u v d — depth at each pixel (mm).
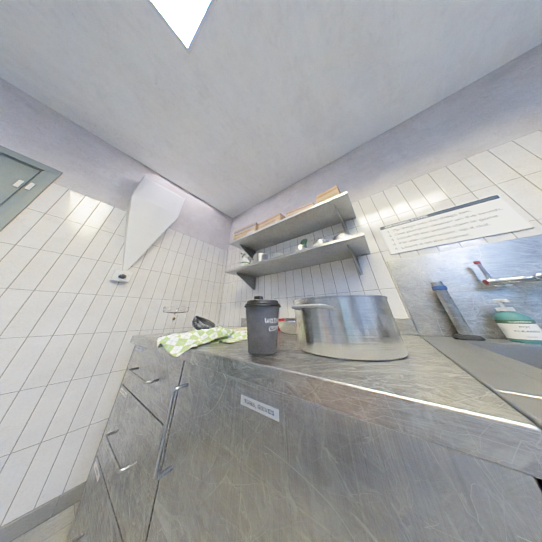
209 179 1470
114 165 1143
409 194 848
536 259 524
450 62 800
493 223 613
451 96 910
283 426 224
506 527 114
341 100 938
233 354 332
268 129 1080
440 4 650
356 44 745
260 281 1291
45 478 613
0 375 605
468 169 733
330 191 942
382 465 158
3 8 652
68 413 694
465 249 635
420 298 661
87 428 721
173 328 1123
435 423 137
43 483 607
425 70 825
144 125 1052
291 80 857
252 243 1317
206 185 1536
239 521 213
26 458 596
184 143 1163
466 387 173
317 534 167
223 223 1886
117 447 465
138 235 1076
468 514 123
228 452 258
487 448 119
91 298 854
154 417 413
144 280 1072
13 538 538
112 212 1047
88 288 856
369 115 1009
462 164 754
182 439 327
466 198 698
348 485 166
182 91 895
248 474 228
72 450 675
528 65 743
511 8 660
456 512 127
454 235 669
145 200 1139
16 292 684
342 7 655
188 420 337
